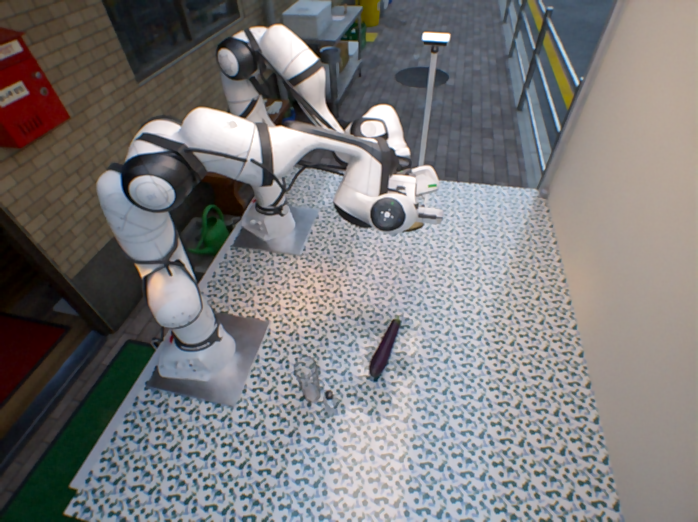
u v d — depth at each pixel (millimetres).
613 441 892
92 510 866
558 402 997
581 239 1212
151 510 861
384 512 841
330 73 3371
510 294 1252
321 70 992
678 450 687
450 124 3688
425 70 4690
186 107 2452
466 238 1448
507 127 3602
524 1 4443
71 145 1716
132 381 1911
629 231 942
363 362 1100
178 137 643
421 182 1061
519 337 1138
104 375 1942
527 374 1055
